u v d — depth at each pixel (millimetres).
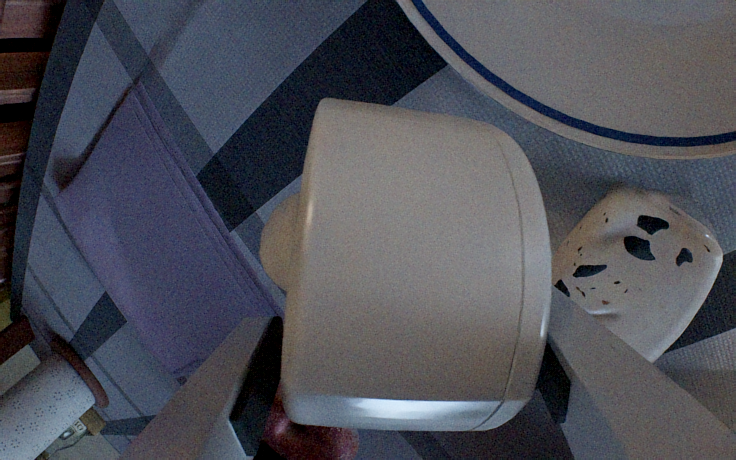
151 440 52
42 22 260
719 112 104
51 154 306
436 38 131
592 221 136
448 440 250
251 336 81
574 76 121
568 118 126
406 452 277
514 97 130
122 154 251
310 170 61
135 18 198
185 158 230
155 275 301
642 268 127
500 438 230
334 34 160
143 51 206
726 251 131
